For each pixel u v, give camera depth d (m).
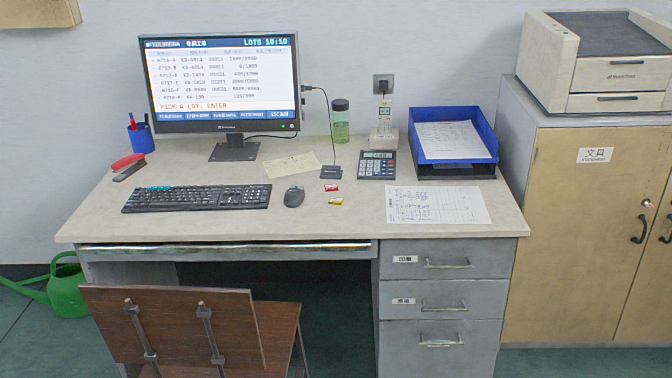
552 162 1.553
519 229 1.430
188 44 1.665
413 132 1.766
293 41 1.655
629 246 1.710
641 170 1.562
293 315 1.572
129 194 1.655
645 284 1.793
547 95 1.507
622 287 1.801
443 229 1.440
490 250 1.491
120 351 1.210
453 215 1.497
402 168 1.751
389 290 1.576
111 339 1.185
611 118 1.497
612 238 1.694
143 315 1.122
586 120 1.490
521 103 1.643
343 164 1.788
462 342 1.627
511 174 1.759
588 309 1.857
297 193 1.562
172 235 1.457
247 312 1.086
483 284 1.557
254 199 1.570
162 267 2.170
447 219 1.480
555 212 1.645
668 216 1.641
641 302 1.836
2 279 2.145
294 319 1.558
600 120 1.487
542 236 1.694
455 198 1.576
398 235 1.444
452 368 1.752
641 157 1.539
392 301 1.597
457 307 1.607
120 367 1.806
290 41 1.655
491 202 1.552
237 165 1.805
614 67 1.424
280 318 1.563
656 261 1.740
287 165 1.792
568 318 1.882
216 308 1.087
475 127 1.856
